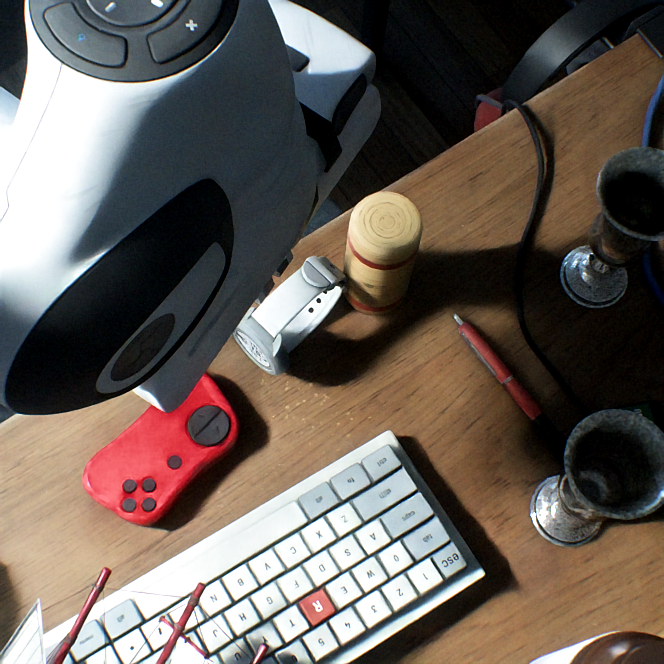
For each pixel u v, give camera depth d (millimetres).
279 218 518
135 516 767
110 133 393
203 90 395
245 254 532
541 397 825
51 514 785
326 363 827
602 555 789
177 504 790
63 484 792
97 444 802
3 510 784
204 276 448
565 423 819
